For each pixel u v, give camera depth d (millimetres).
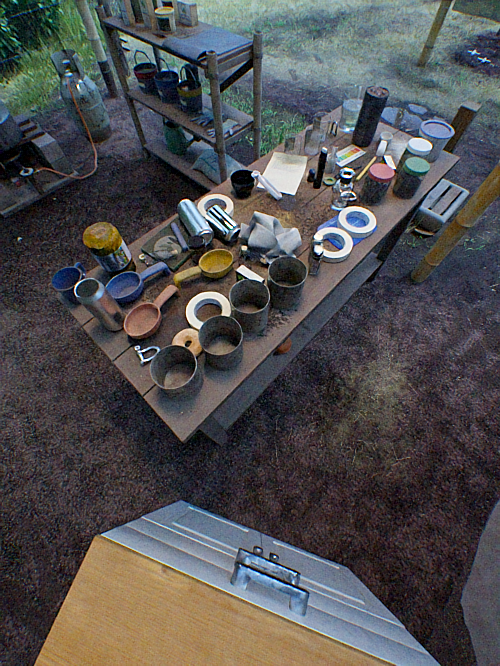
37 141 2088
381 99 1027
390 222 981
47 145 2080
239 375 730
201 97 1874
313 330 1457
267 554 927
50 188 2245
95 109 2372
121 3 1544
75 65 2249
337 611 662
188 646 508
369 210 1009
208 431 934
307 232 958
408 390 1510
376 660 499
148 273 820
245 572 606
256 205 1022
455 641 1061
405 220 1403
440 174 1102
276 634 515
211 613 529
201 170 2147
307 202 1029
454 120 1443
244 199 1038
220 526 1069
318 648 505
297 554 1080
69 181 2315
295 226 973
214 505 1273
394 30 3785
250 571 607
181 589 545
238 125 1804
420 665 536
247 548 910
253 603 552
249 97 2948
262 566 786
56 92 3075
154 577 554
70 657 501
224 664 497
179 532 813
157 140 2386
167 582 550
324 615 613
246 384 1329
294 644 508
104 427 1430
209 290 852
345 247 889
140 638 513
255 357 753
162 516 911
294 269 804
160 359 665
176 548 687
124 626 520
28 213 2158
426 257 1691
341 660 498
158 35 1537
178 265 881
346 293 1561
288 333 785
